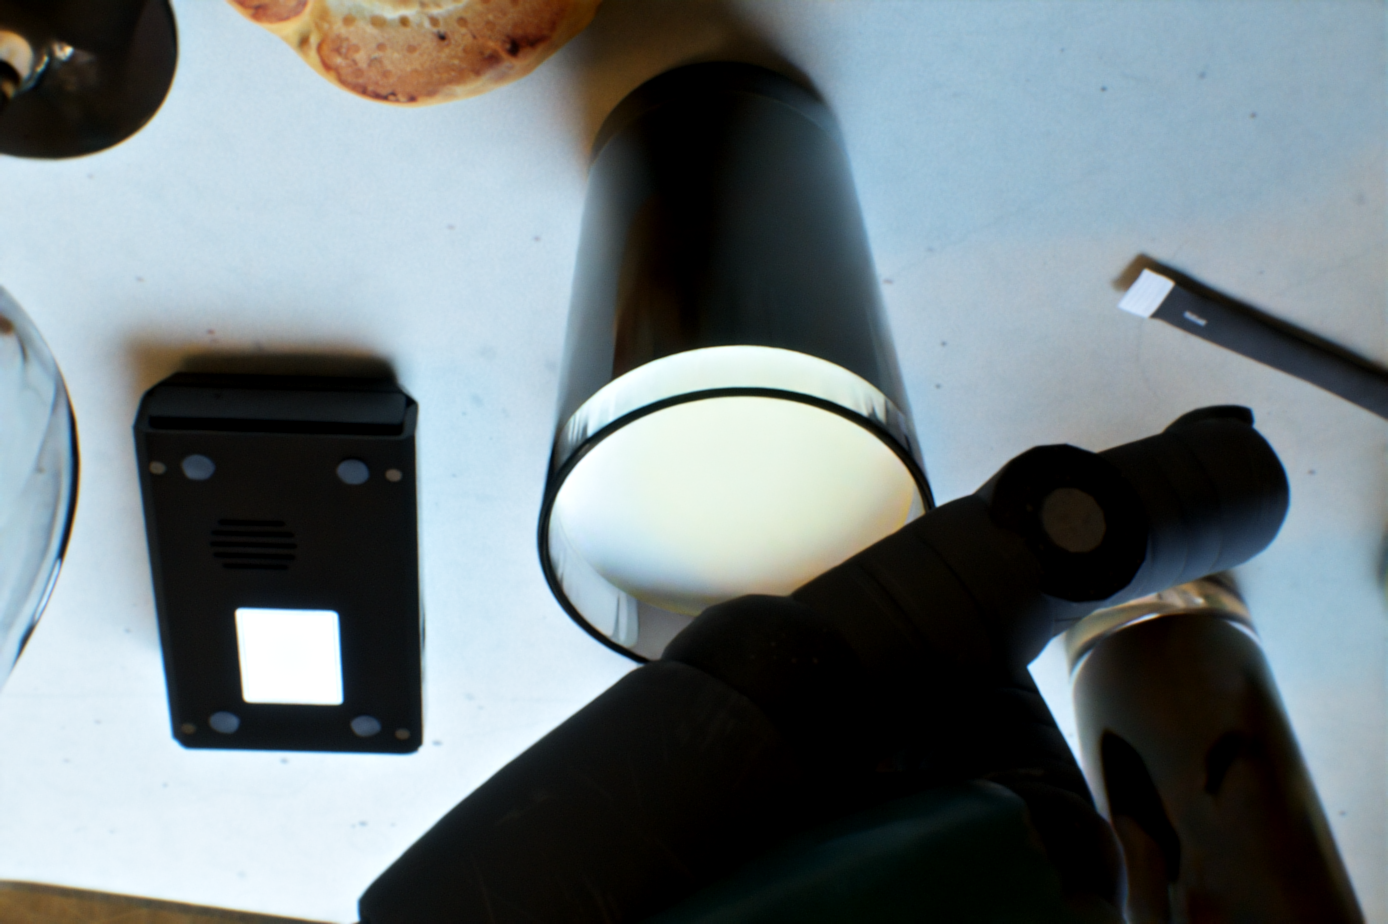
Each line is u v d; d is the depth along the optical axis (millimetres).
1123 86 486
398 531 538
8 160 495
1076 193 506
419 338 531
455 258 515
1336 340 536
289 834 659
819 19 474
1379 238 516
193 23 472
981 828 181
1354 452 561
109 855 664
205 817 653
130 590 588
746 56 480
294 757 635
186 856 665
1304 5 473
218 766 637
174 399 524
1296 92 488
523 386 542
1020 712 209
